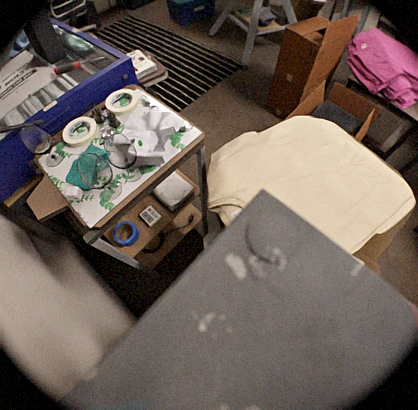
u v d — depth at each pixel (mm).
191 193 1067
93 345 668
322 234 170
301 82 1584
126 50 2497
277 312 147
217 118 1979
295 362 133
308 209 626
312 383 126
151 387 127
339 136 781
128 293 1354
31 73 777
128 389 126
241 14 2244
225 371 132
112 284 1377
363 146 859
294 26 1404
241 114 1998
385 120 1511
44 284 717
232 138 1877
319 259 162
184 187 1050
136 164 639
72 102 720
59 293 760
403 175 1708
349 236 596
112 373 130
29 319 506
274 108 1980
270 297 151
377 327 139
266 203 182
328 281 155
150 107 759
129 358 135
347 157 722
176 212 1027
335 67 1652
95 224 578
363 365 129
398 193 663
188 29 2695
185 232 1337
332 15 2582
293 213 178
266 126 1933
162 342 139
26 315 508
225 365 133
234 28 2696
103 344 726
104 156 645
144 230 991
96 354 638
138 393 126
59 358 483
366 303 147
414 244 1452
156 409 121
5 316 431
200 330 143
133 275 1402
